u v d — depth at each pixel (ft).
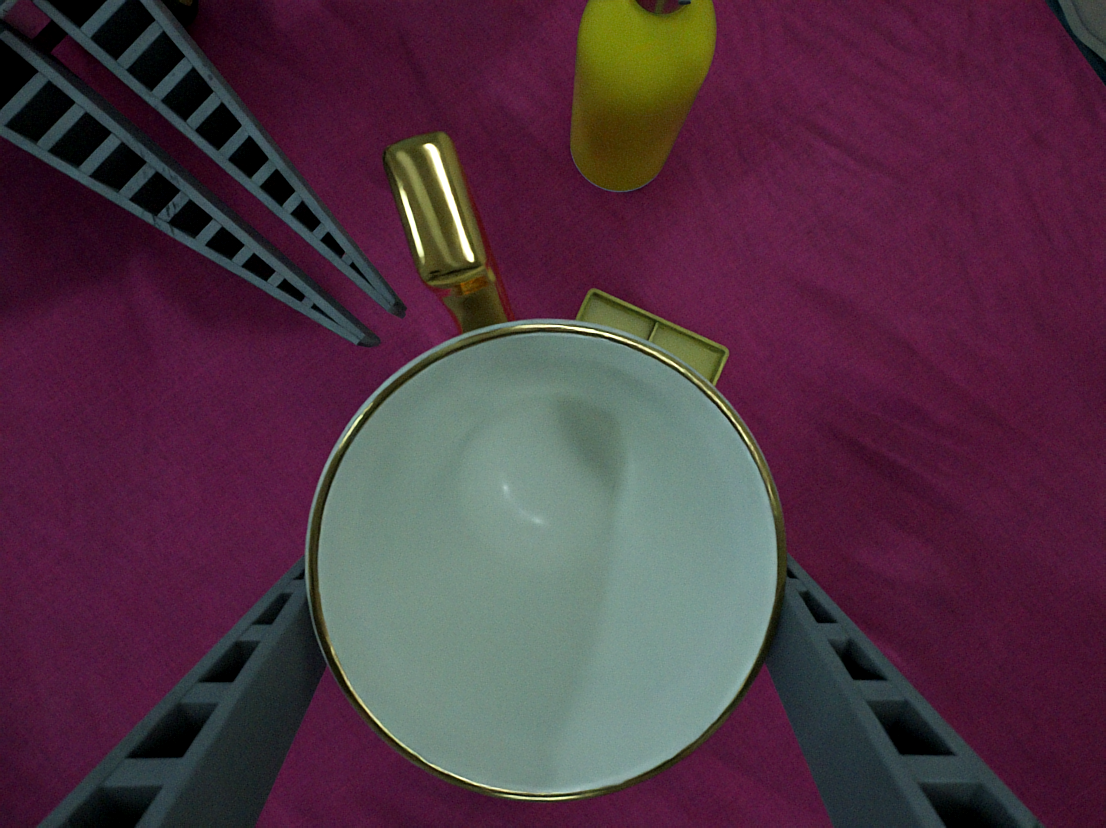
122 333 1.243
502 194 1.259
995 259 1.270
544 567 0.550
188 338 1.245
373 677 0.290
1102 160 1.277
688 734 0.284
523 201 1.259
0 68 0.415
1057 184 1.275
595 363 0.317
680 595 0.373
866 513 1.258
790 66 1.272
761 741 1.247
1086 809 1.253
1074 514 1.263
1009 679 1.256
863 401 1.262
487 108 1.262
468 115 1.261
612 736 0.303
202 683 0.232
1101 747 1.256
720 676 0.293
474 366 0.303
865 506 1.258
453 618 0.395
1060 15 1.681
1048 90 1.278
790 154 1.268
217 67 1.255
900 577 1.256
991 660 1.256
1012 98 1.277
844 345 1.263
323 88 1.258
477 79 1.262
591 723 0.317
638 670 0.346
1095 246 1.274
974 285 1.269
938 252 1.269
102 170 0.424
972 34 1.278
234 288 1.248
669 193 1.264
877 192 1.270
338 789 1.234
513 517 0.594
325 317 0.455
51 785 1.226
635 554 0.486
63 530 1.235
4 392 1.238
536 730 0.315
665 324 1.220
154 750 0.214
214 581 1.237
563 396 0.554
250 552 1.239
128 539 1.236
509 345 0.289
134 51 0.414
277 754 0.254
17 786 1.225
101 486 1.238
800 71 1.272
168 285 1.246
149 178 0.425
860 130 1.271
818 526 1.256
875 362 1.263
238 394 1.244
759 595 0.290
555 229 1.259
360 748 1.236
